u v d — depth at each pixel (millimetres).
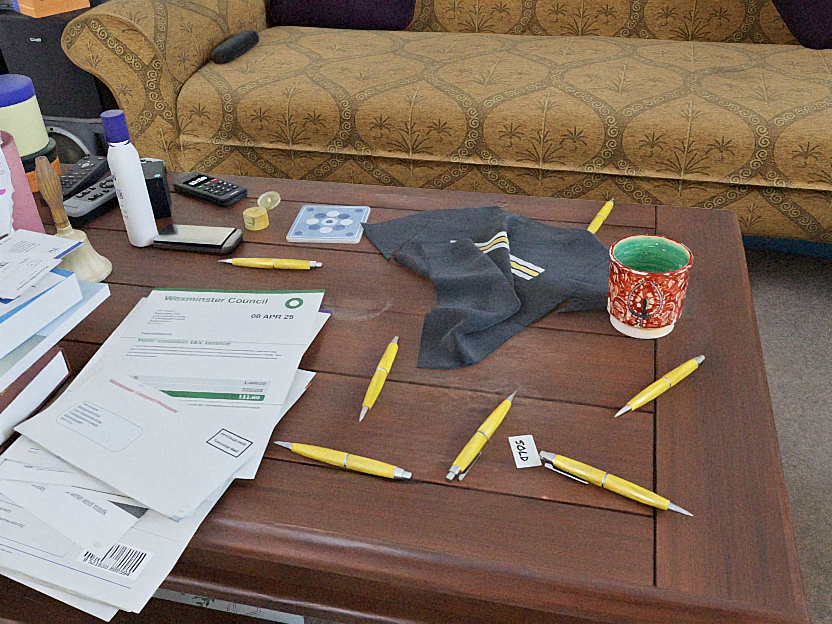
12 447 749
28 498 701
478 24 2205
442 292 946
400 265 1022
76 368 868
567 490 695
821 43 1845
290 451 748
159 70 1809
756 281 1788
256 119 1791
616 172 1626
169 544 658
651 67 1750
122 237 1115
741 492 685
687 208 1121
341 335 899
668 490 690
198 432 747
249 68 1873
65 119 2102
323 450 728
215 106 1809
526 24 2171
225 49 1880
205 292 956
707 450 728
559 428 760
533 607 638
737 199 1594
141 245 1084
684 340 867
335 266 1027
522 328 893
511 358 852
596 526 660
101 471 711
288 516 682
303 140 1789
